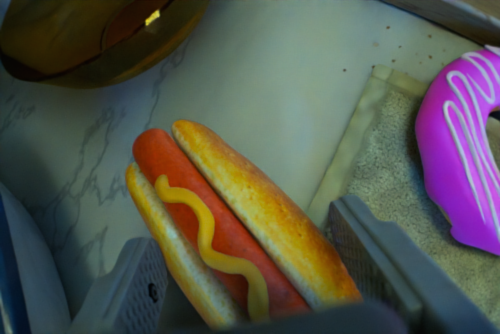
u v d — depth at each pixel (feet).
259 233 0.380
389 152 0.516
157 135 0.448
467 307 0.177
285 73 0.605
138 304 0.302
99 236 0.588
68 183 0.633
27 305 0.371
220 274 0.377
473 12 0.484
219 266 0.361
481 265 0.437
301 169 0.552
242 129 0.590
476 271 0.436
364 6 0.616
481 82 0.404
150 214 0.429
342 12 0.620
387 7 0.606
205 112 0.613
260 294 0.339
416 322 0.202
